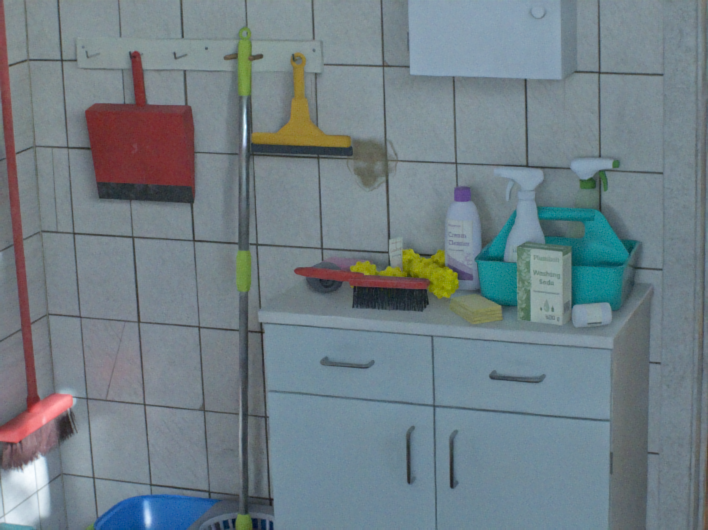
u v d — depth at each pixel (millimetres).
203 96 4011
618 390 3511
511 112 3767
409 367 3584
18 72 4110
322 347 3641
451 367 3551
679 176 3658
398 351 3583
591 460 3496
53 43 4111
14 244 4037
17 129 4124
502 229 3686
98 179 4102
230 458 4228
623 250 3619
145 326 4218
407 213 3909
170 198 4056
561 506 3544
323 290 3753
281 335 3667
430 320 3551
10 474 4181
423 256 3922
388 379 3607
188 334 4182
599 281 3545
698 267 3703
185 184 4026
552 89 3722
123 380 4278
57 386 4351
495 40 3598
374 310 3631
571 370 3463
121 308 4228
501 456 3562
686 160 3644
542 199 3792
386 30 3819
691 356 3748
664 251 3710
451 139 3830
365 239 3960
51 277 4276
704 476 3879
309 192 3979
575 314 3454
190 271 4137
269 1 3896
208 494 4277
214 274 4116
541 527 3571
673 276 3717
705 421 3845
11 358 4160
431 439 3607
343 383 3645
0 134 4055
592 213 3613
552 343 3450
